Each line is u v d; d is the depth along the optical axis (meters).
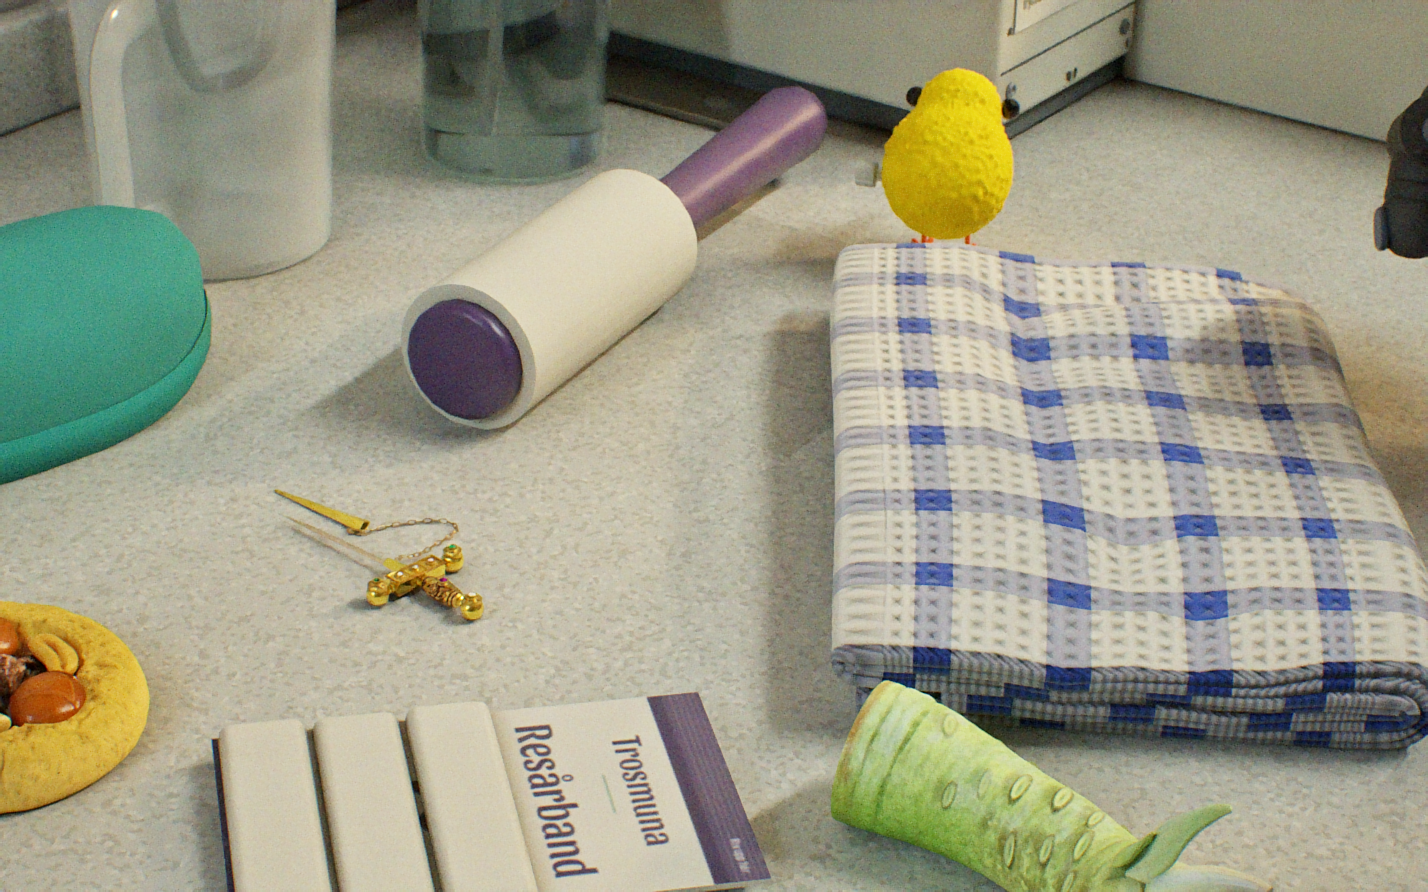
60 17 0.992
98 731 0.631
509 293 0.782
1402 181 0.761
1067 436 0.749
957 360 0.782
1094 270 0.855
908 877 0.612
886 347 0.789
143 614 0.700
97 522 0.741
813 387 0.829
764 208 0.951
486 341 0.777
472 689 0.674
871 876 0.612
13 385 0.748
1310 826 0.635
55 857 0.608
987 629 0.661
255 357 0.834
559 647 0.693
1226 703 0.654
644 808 0.621
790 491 0.770
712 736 0.648
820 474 0.779
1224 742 0.665
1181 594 0.684
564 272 0.802
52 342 0.754
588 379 0.828
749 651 0.694
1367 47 1.016
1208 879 0.563
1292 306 0.829
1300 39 1.030
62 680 0.638
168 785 0.634
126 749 0.639
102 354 0.766
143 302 0.778
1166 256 0.926
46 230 0.788
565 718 0.653
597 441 0.793
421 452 0.783
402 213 0.936
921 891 0.608
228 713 0.661
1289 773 0.654
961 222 0.885
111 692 0.641
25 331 0.751
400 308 0.868
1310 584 0.685
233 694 0.669
